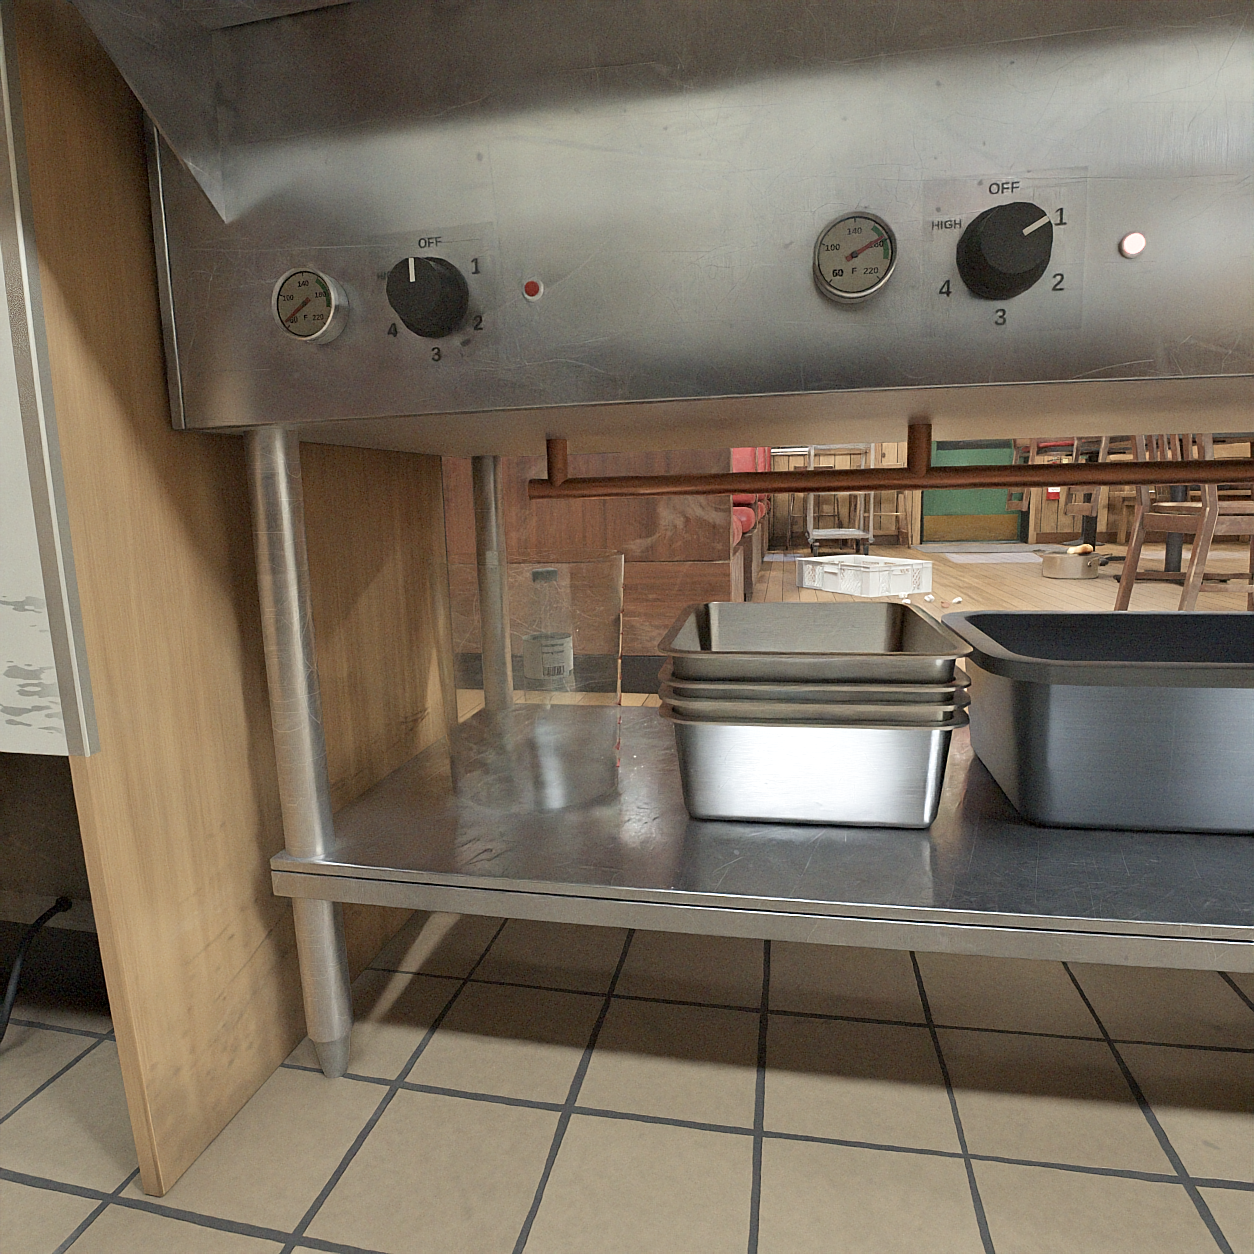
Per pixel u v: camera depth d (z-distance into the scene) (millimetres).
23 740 529
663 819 720
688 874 614
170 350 573
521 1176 597
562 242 503
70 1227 552
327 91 517
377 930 901
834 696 656
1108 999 779
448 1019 786
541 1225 554
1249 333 433
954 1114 642
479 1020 784
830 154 462
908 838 664
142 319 561
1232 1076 666
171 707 594
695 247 487
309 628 642
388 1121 654
